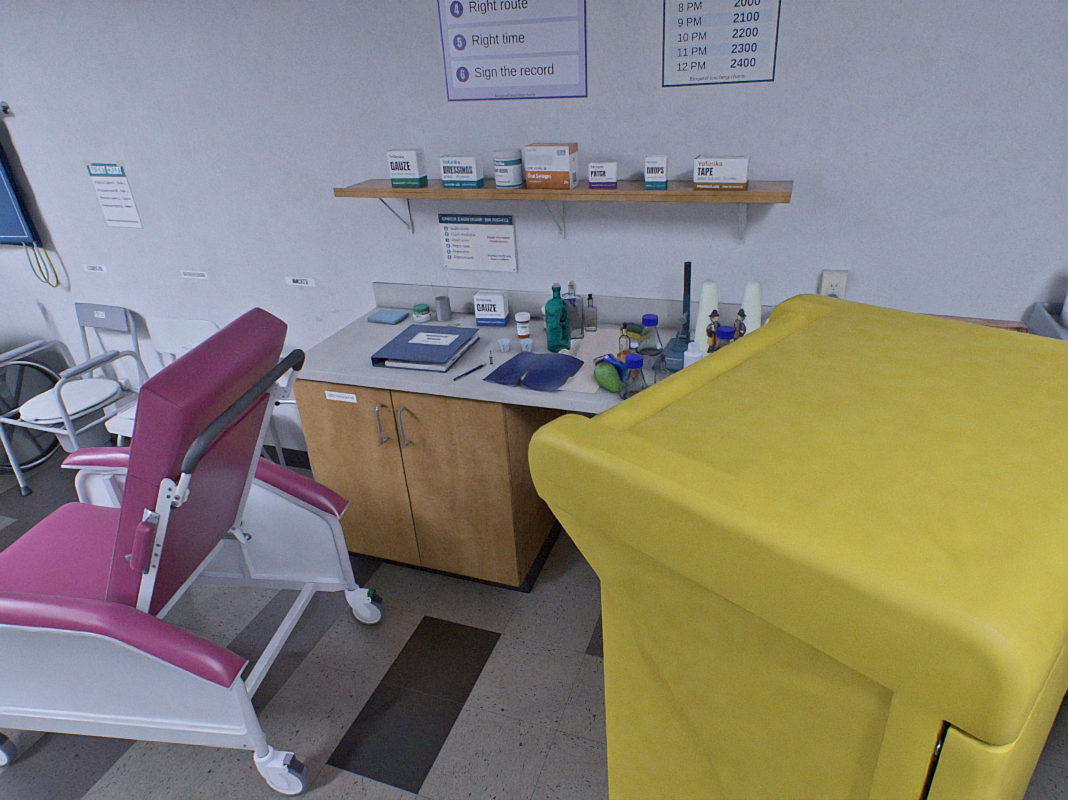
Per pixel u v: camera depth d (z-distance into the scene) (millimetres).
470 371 2179
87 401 3181
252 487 2245
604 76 2128
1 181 3125
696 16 1970
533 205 2400
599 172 2119
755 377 1145
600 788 1884
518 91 2236
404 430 2286
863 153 1988
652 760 1218
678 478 895
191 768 2011
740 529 817
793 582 784
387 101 2405
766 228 2173
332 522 2257
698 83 2047
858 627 741
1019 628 652
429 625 2452
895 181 1993
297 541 2333
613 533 1001
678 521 889
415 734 2065
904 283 2111
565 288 2506
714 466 914
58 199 3166
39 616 1627
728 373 1166
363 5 2279
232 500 2100
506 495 2266
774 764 950
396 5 2242
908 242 2055
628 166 2229
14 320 3693
